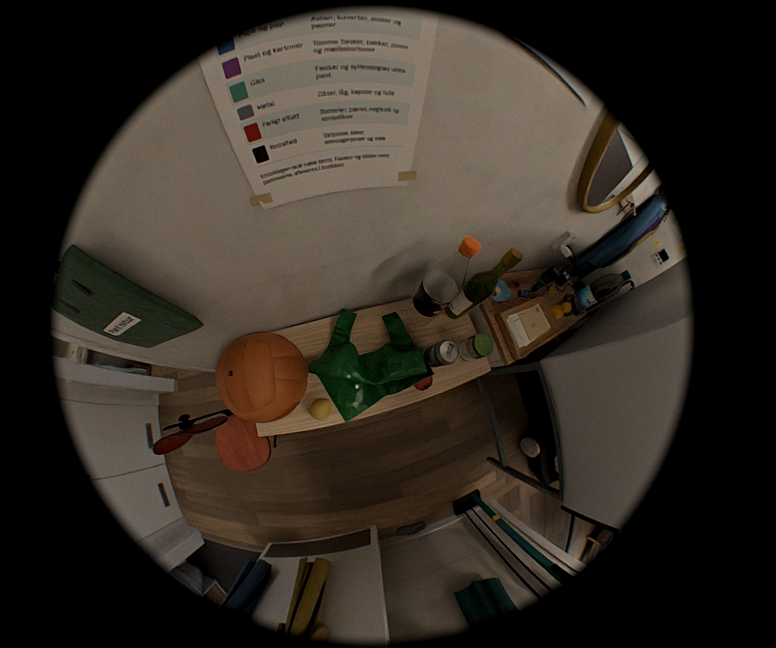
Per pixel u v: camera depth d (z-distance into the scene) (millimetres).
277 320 462
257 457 594
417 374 402
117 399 473
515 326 449
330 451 1015
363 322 512
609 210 193
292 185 150
